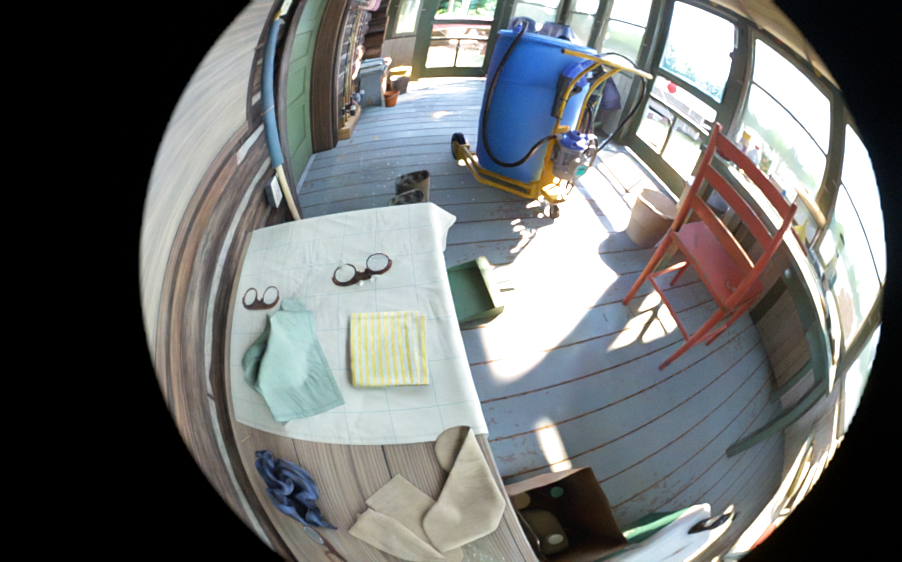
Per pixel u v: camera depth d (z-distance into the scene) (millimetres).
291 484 186
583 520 547
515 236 1455
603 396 995
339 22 963
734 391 1039
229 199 470
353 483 259
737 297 714
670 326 1257
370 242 545
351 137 1903
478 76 3320
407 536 208
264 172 758
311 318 389
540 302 1229
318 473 245
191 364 153
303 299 431
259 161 662
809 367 682
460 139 1695
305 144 1500
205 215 321
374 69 1970
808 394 391
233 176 484
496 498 290
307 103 1339
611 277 1392
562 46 1010
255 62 267
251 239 477
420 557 182
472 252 1341
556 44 1002
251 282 412
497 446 824
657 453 839
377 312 449
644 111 2180
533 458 811
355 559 119
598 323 1208
